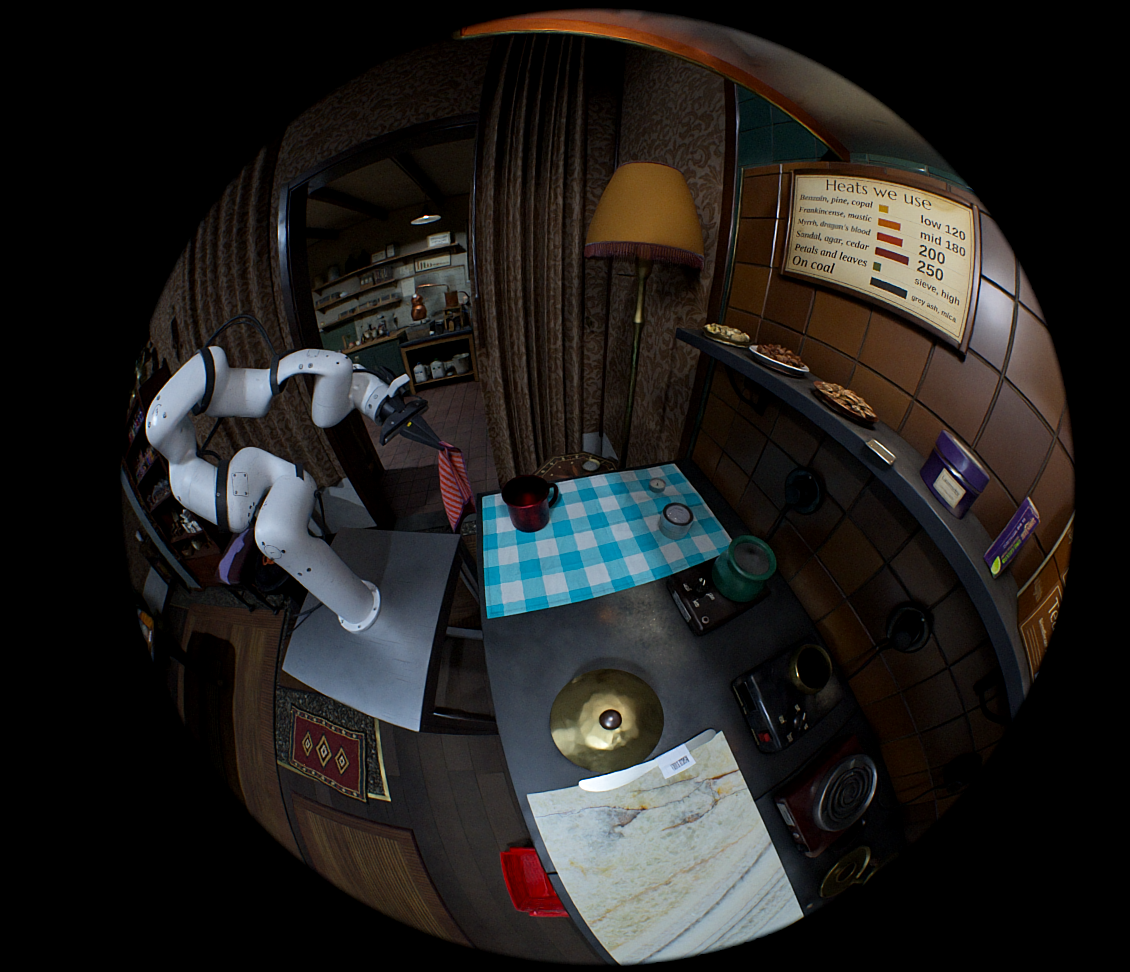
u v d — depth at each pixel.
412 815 0.420
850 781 0.121
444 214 2.143
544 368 1.164
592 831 0.167
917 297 0.123
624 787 0.220
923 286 0.108
